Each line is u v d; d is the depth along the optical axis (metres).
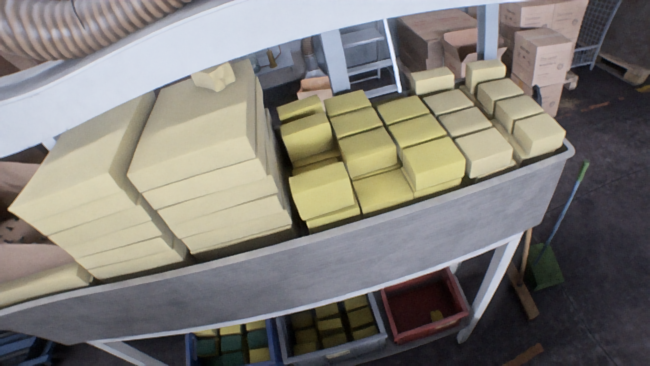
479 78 0.698
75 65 0.437
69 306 0.576
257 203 0.523
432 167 0.529
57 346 1.777
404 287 1.398
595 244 1.595
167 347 1.704
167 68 0.452
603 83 2.626
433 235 0.628
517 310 1.492
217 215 0.524
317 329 1.307
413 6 0.464
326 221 0.564
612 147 2.060
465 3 0.470
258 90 0.618
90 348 1.735
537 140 0.536
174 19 0.428
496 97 0.642
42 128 0.449
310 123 0.630
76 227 0.457
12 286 0.534
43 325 0.615
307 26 0.460
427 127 0.598
